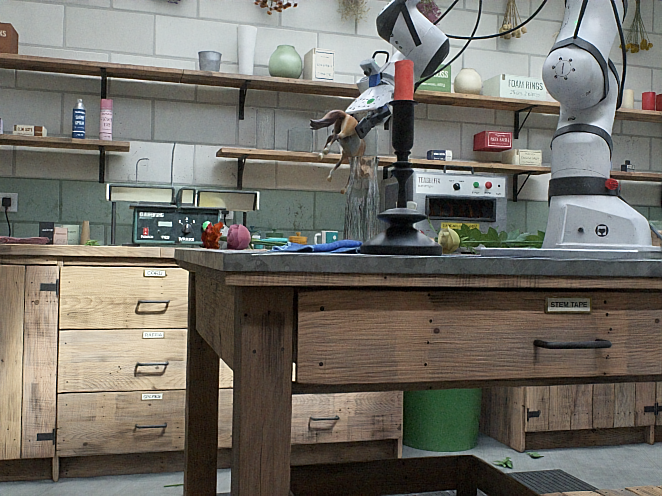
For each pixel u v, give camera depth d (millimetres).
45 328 2742
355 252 1229
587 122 1443
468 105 3829
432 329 1081
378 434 3110
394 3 1655
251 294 1017
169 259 2885
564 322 1142
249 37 3407
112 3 3398
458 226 3311
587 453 3343
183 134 3488
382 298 1059
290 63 3421
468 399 3327
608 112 1440
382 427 3114
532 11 4006
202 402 1757
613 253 1272
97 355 2794
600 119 1437
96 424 2793
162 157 3462
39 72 3310
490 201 3449
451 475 1749
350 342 1046
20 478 2775
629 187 4182
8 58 3069
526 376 1124
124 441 2822
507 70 3965
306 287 1461
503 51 3959
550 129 4041
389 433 3123
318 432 3036
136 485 2756
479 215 3403
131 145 3422
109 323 2805
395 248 1111
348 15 3623
